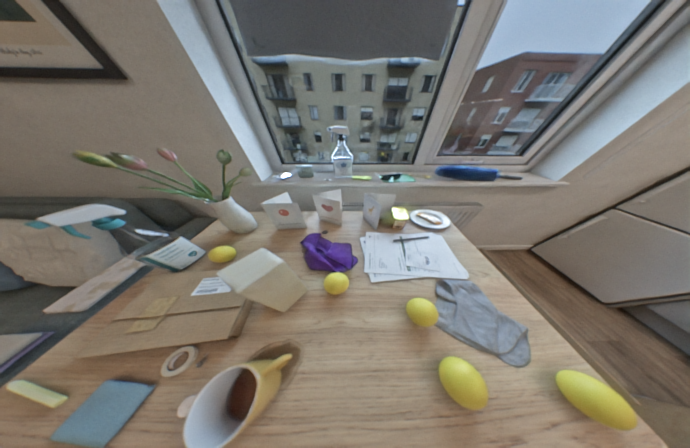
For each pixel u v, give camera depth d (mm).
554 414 228
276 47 491
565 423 222
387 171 869
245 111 624
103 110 498
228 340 300
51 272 546
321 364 272
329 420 222
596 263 975
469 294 375
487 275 430
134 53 401
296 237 557
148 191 770
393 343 298
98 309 468
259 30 463
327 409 230
